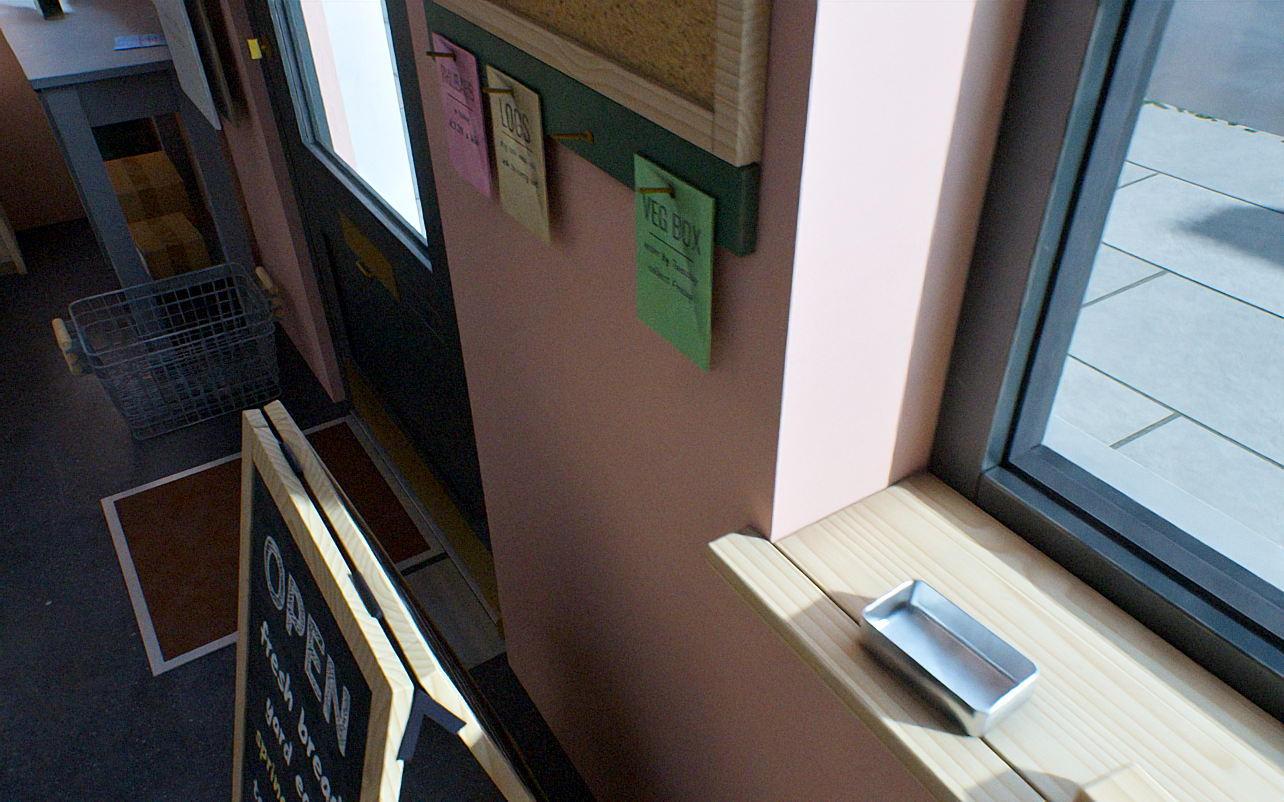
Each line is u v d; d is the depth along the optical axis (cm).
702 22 65.4
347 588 89.0
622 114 77.8
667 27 69.0
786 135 64.4
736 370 79.4
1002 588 79.2
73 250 324.2
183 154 307.4
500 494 151.1
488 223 116.1
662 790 131.4
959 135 70.6
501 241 114.5
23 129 322.7
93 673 186.0
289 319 268.0
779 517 82.8
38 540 215.1
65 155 291.2
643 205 78.6
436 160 124.1
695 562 98.6
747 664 96.3
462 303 135.0
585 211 93.1
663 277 79.7
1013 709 69.4
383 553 127.6
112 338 280.3
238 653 127.2
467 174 109.7
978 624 72.7
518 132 94.5
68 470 233.8
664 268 79.1
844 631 75.9
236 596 199.4
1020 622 76.4
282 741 114.2
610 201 88.2
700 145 68.9
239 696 129.5
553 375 114.9
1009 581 79.8
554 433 121.3
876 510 86.8
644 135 76.0
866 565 81.4
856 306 74.1
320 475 101.7
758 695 96.5
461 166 110.5
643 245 80.8
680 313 79.2
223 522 217.0
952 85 67.6
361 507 219.6
